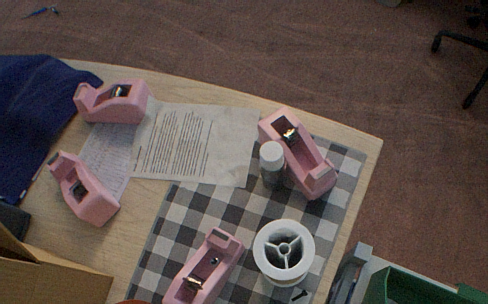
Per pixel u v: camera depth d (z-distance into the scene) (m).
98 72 0.479
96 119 0.460
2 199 0.441
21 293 0.285
